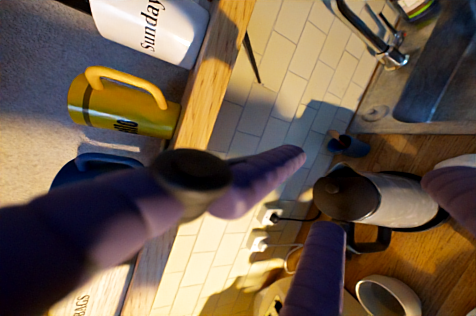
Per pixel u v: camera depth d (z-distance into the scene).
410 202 0.277
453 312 0.288
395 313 0.335
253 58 0.286
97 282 0.187
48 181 0.292
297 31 0.386
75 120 0.180
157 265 0.173
